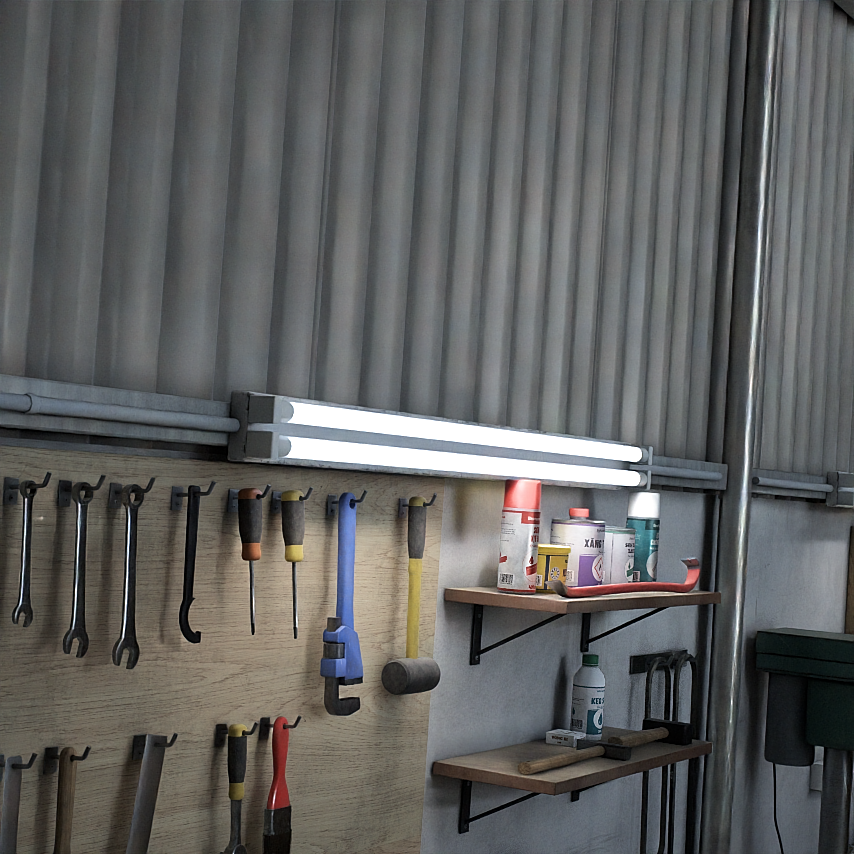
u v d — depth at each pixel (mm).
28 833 1976
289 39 2395
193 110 2251
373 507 2586
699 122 3695
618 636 3422
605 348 3362
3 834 1900
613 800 3430
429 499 2728
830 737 3955
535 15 3073
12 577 1939
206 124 2257
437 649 2805
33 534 1965
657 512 3208
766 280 4090
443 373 2839
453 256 2853
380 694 2623
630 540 3103
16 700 1951
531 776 2717
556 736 3075
